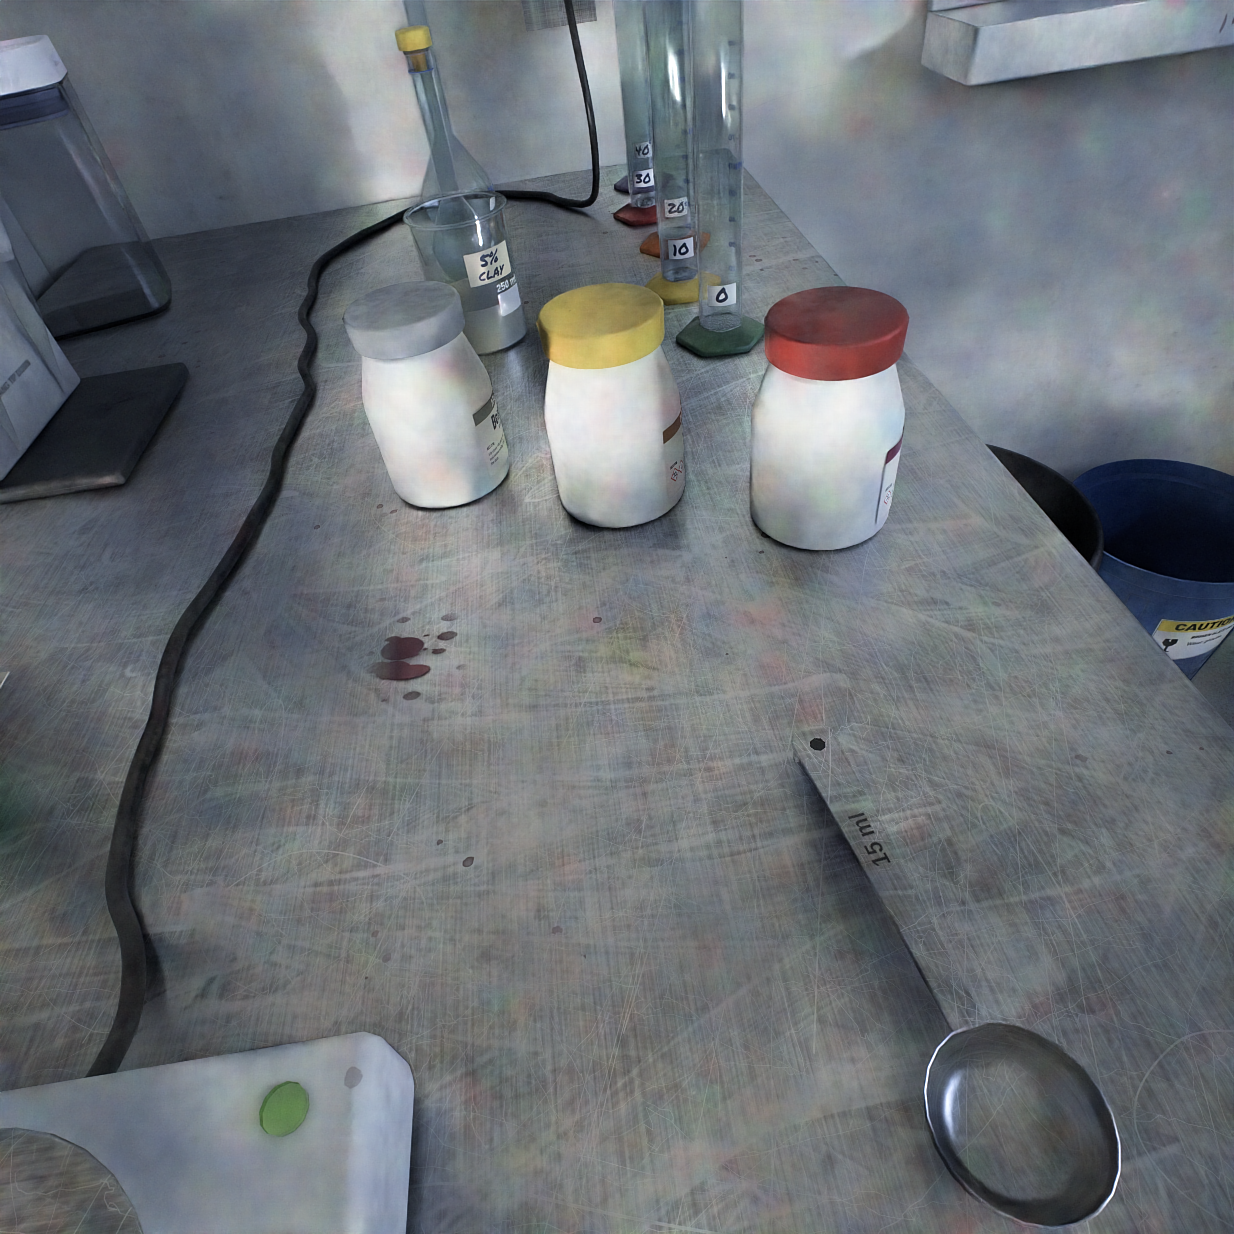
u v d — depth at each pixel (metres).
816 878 0.269
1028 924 0.250
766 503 0.386
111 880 0.291
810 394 0.338
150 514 0.481
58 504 0.502
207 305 0.727
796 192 0.958
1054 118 0.934
